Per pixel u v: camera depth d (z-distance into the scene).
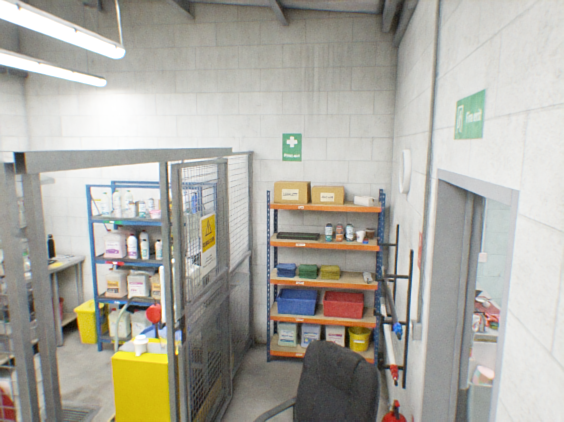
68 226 4.845
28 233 1.396
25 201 1.377
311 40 4.089
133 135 4.537
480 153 1.247
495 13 1.147
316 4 3.889
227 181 3.289
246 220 4.497
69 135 4.654
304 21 4.069
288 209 4.405
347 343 4.428
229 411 3.490
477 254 1.899
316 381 2.385
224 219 3.434
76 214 4.803
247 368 4.167
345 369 2.205
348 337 4.537
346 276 4.240
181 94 4.379
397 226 3.348
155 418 2.653
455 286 1.938
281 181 4.159
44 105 4.641
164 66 4.358
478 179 1.260
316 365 2.377
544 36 0.838
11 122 4.492
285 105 4.231
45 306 1.441
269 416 2.353
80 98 4.561
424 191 2.053
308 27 4.073
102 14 4.368
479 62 1.285
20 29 4.537
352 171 4.236
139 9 4.299
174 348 2.530
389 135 4.123
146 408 2.651
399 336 2.358
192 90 4.354
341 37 4.041
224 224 3.439
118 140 4.573
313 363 2.388
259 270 4.569
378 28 3.976
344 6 3.859
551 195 0.788
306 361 2.422
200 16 4.216
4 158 4.418
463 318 1.957
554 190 0.777
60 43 4.492
